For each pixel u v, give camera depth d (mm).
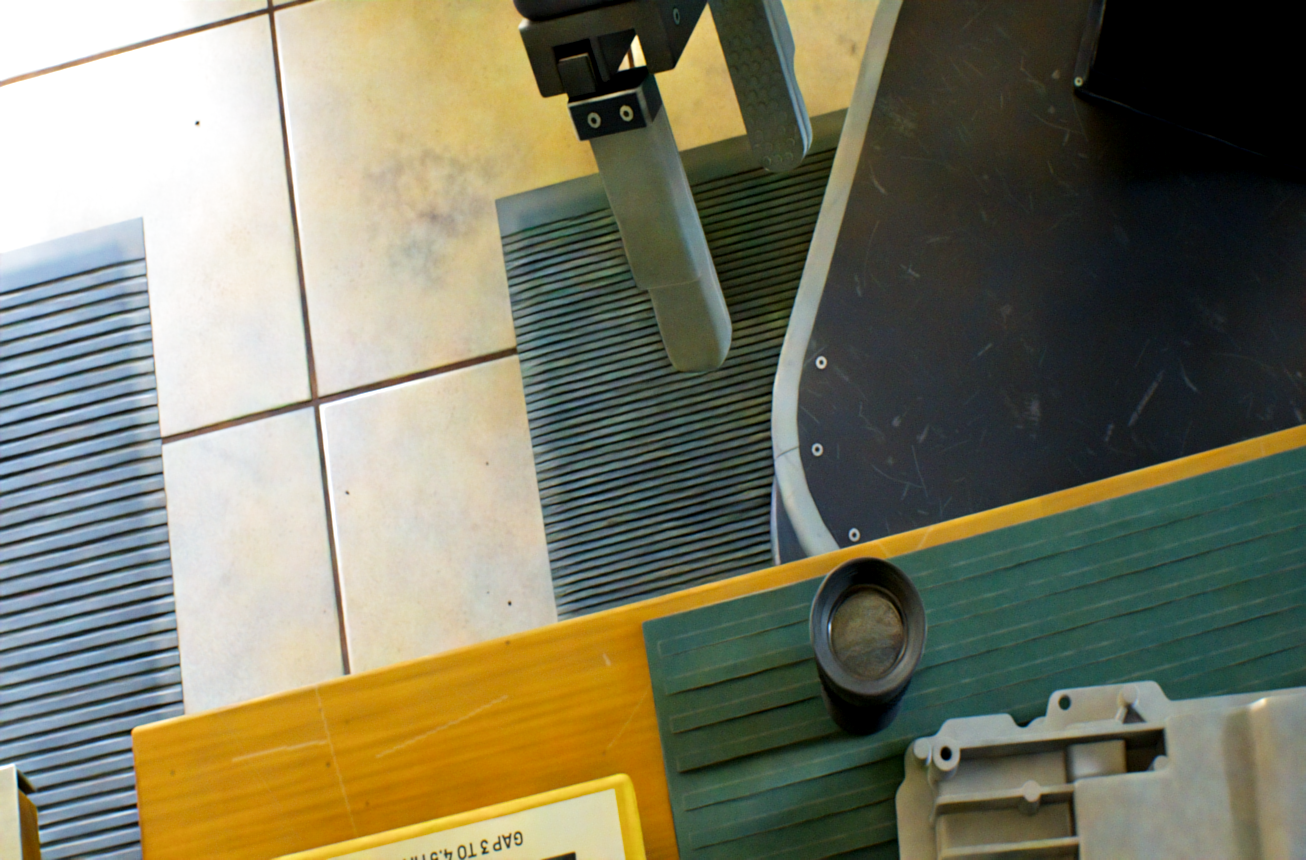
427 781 856
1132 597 841
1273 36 1449
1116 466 1488
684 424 1807
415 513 1815
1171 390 1500
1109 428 1498
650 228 692
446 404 1842
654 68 668
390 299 1879
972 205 1564
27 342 1905
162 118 1965
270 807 861
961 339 1532
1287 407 1486
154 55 1987
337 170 1925
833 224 1573
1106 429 1498
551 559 1786
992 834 796
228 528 1831
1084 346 1519
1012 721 823
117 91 1980
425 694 868
